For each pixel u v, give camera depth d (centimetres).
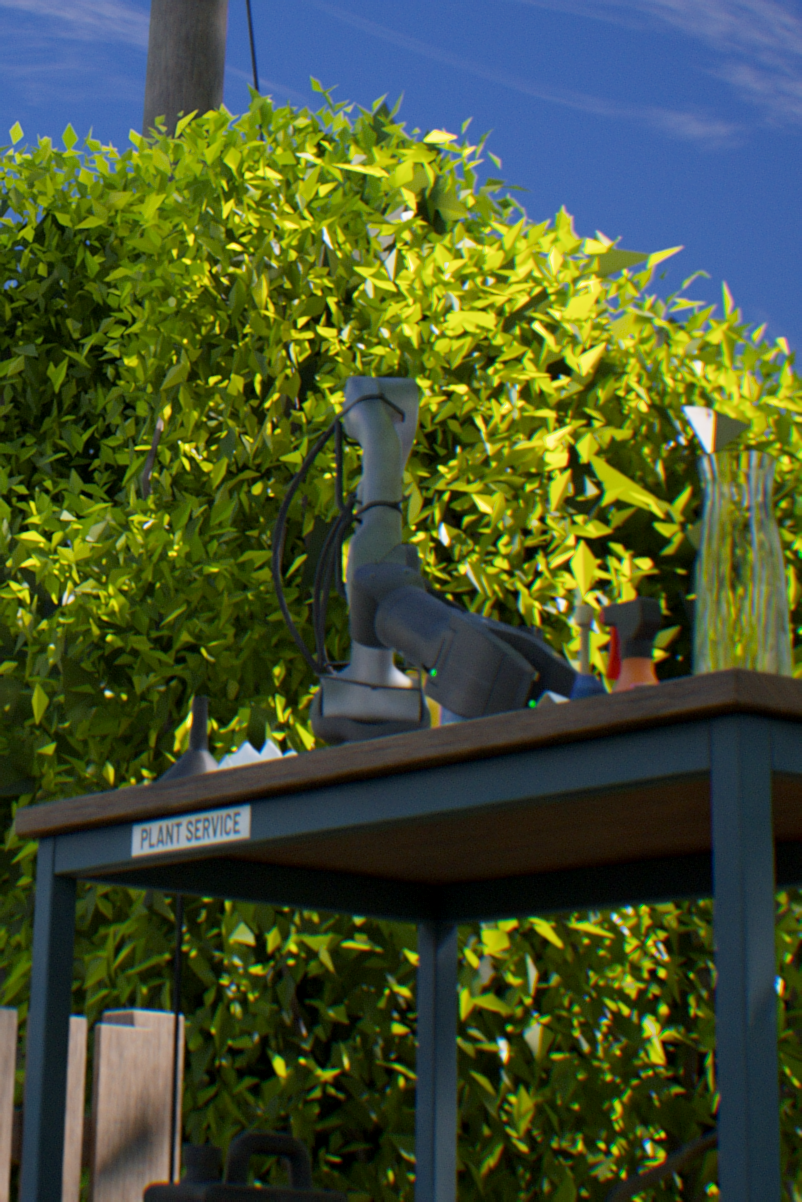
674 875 318.3
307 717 567.8
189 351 625.7
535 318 572.7
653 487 576.8
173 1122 336.9
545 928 480.0
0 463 742.0
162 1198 311.0
